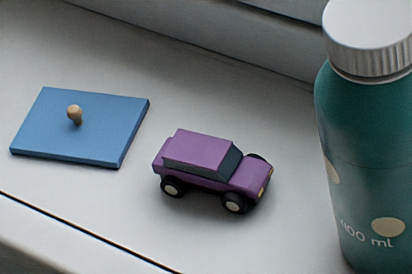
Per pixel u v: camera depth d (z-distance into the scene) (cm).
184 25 77.8
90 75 79.2
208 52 78.5
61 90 77.8
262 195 69.2
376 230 59.2
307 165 70.1
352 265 63.6
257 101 74.5
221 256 66.7
